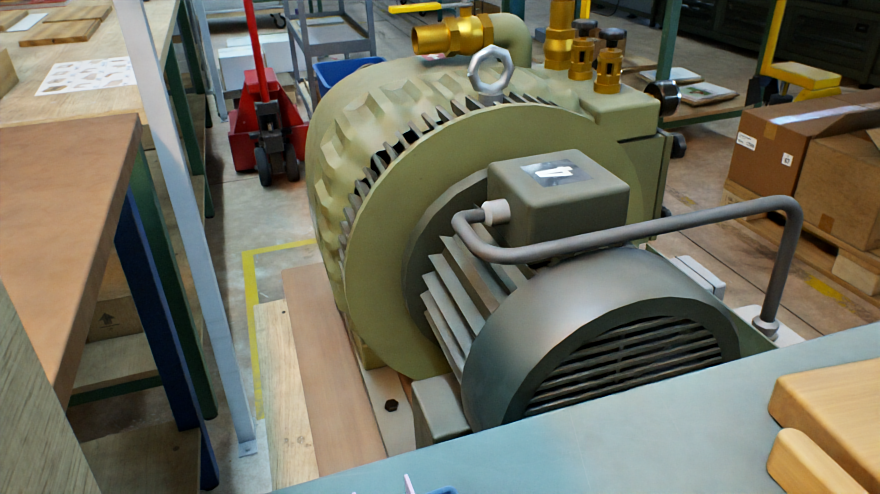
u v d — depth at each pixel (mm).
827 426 329
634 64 3564
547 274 515
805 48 4094
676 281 498
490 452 356
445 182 670
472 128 650
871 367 364
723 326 520
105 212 733
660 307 484
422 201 672
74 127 1001
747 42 4535
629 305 472
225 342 1371
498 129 660
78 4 2233
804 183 2076
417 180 658
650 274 497
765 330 635
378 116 722
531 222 526
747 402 383
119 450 1267
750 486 331
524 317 496
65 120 1033
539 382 481
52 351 512
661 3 5374
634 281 486
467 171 672
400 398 849
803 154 2069
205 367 1526
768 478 335
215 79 3556
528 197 528
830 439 327
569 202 528
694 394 390
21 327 249
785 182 2152
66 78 1344
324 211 756
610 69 850
